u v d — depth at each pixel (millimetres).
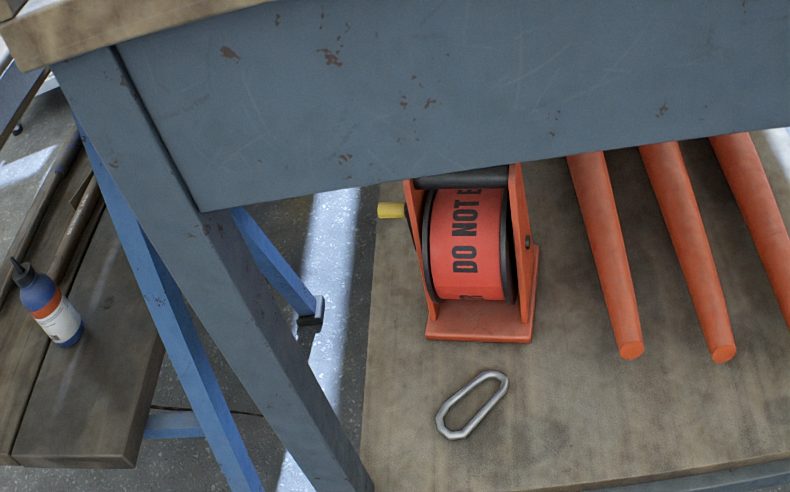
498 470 696
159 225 398
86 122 345
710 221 844
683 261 757
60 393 876
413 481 709
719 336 674
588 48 313
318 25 310
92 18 290
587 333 780
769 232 736
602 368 746
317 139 357
